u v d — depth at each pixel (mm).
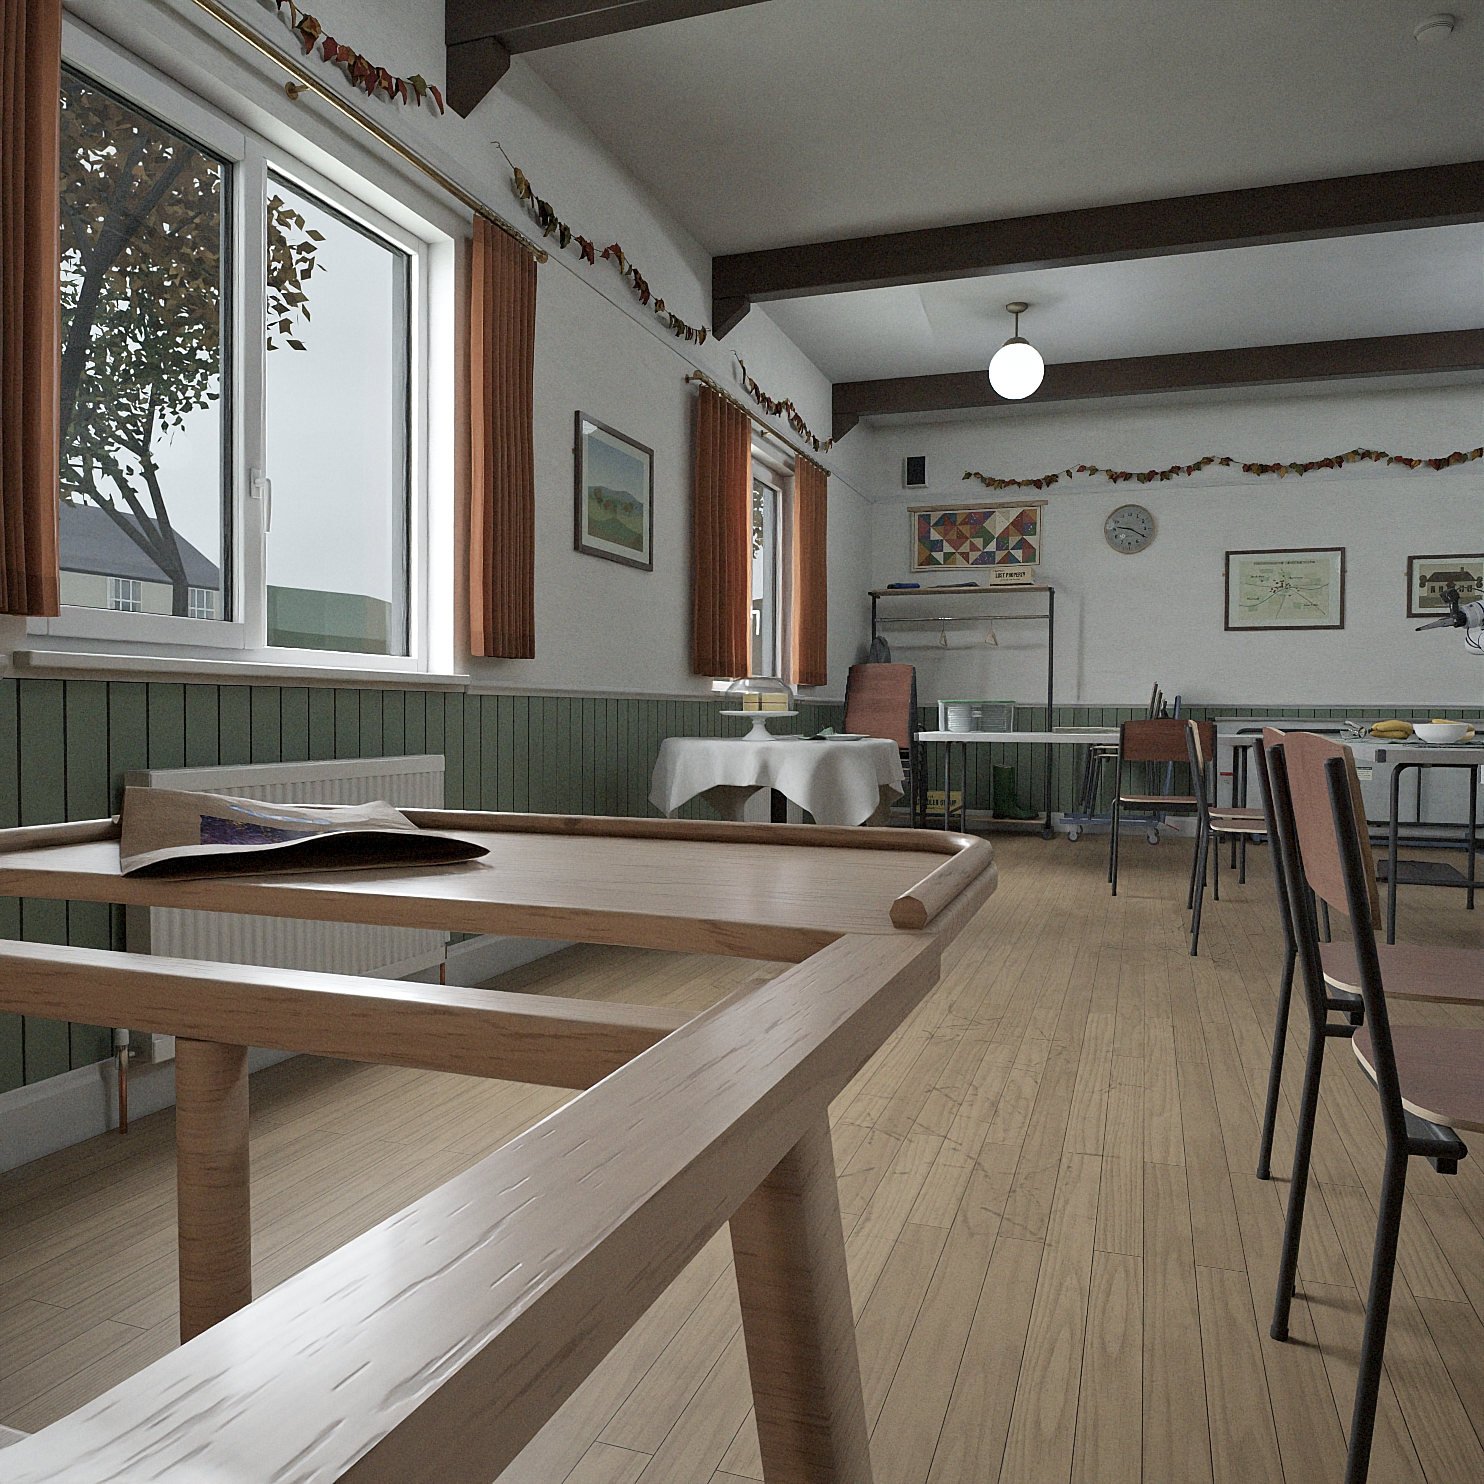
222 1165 356
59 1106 2161
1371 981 1096
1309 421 7626
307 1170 2084
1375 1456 1283
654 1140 162
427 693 3299
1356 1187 2030
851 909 381
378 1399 97
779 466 6530
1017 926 4549
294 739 2782
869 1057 256
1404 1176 1089
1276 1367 1464
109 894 449
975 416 8273
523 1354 113
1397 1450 1293
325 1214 1902
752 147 4337
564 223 3921
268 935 2579
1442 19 3433
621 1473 1255
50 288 2036
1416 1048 1355
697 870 473
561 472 4046
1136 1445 1306
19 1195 1955
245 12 2570
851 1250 1790
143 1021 357
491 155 3577
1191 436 7873
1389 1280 1091
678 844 565
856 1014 244
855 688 7161
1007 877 5915
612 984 3541
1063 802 8212
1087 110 4042
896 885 435
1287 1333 1527
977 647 8394
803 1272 310
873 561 8634
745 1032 224
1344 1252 1781
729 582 5432
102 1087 2253
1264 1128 2066
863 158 4418
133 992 358
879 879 450
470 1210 137
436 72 3291
